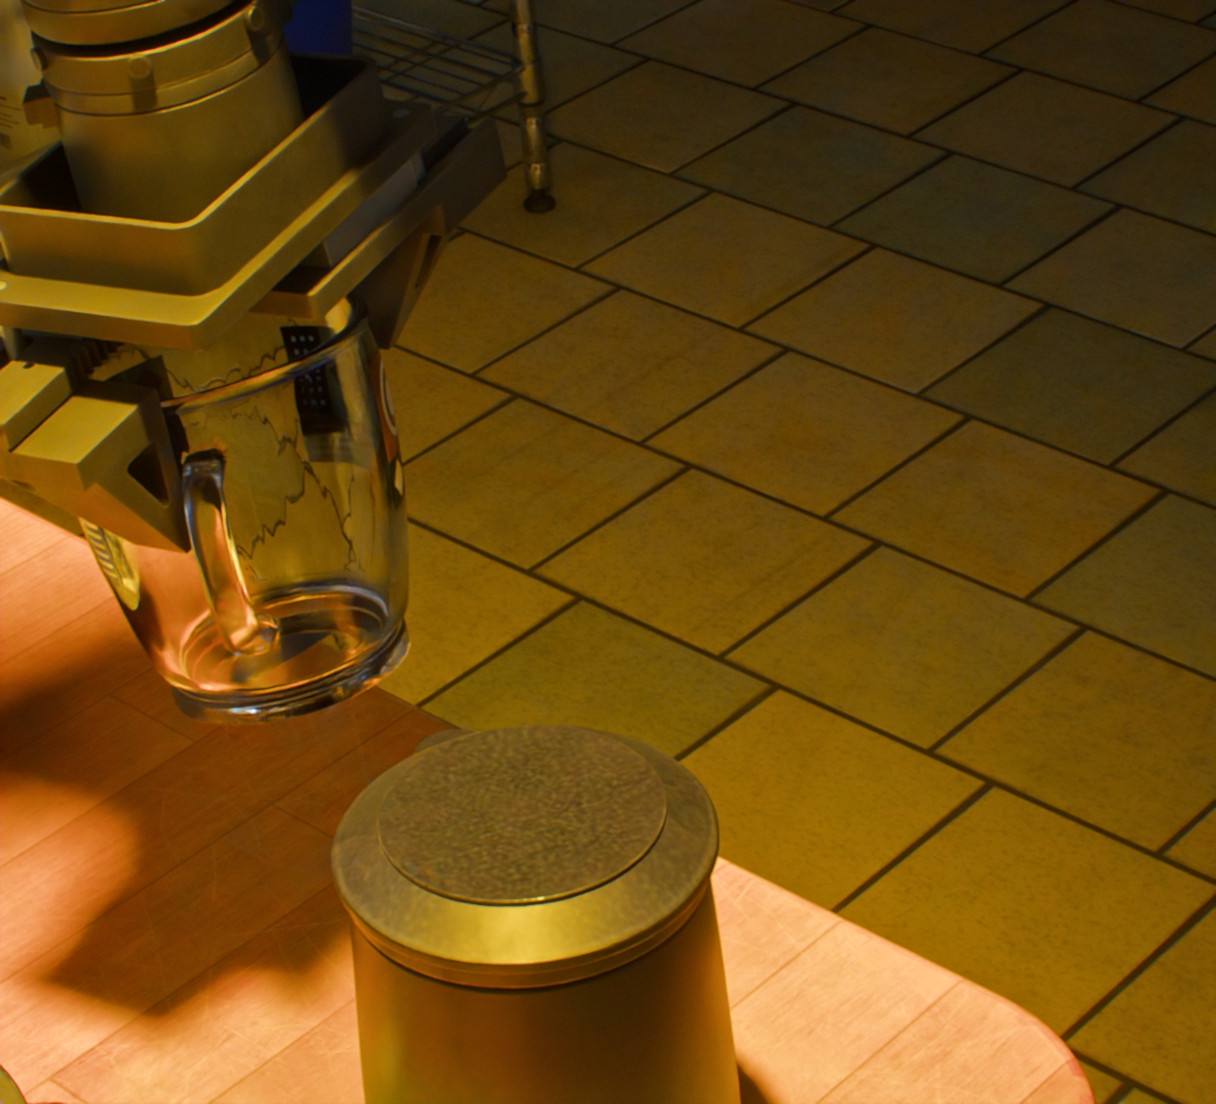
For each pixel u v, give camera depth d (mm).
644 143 3263
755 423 2776
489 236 3114
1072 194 3102
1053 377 2807
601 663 2487
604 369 2874
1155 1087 2041
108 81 713
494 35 3523
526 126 3098
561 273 3036
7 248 741
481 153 801
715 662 2477
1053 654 2458
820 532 2622
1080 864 2237
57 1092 827
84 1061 837
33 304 732
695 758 2375
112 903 892
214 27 713
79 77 716
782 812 2313
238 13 717
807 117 3288
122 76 712
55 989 862
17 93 2862
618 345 2909
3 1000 860
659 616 2536
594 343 2915
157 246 716
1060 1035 2091
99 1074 832
